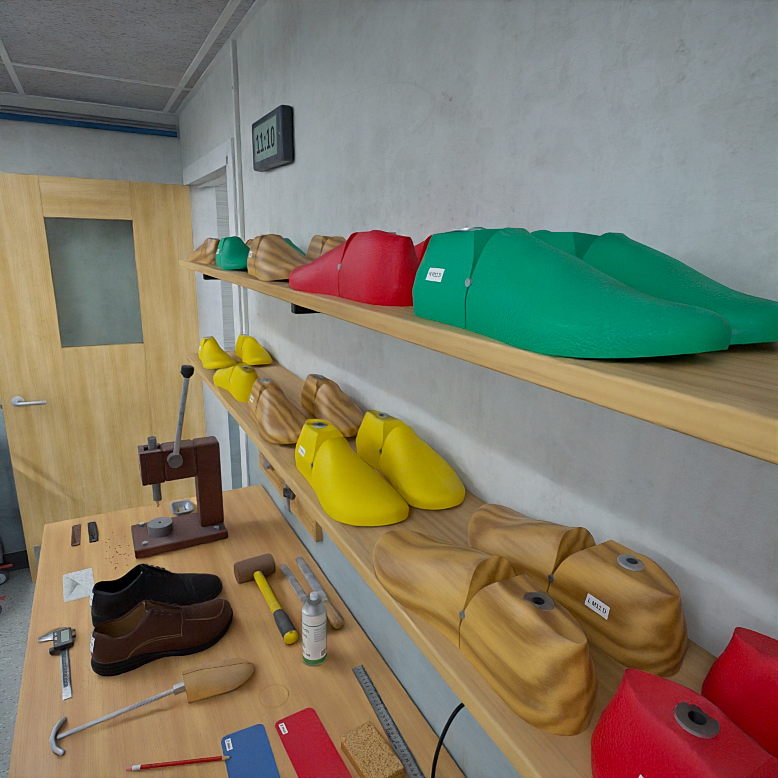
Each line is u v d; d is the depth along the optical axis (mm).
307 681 1127
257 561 1446
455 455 869
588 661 419
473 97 739
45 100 2543
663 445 540
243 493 1951
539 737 419
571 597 536
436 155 829
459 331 432
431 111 829
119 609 1259
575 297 347
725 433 245
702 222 483
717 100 461
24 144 2546
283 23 1343
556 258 383
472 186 761
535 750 408
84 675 1127
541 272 373
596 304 337
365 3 973
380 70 951
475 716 454
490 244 424
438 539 630
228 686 1082
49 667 1146
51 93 2460
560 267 374
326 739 994
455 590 514
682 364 329
